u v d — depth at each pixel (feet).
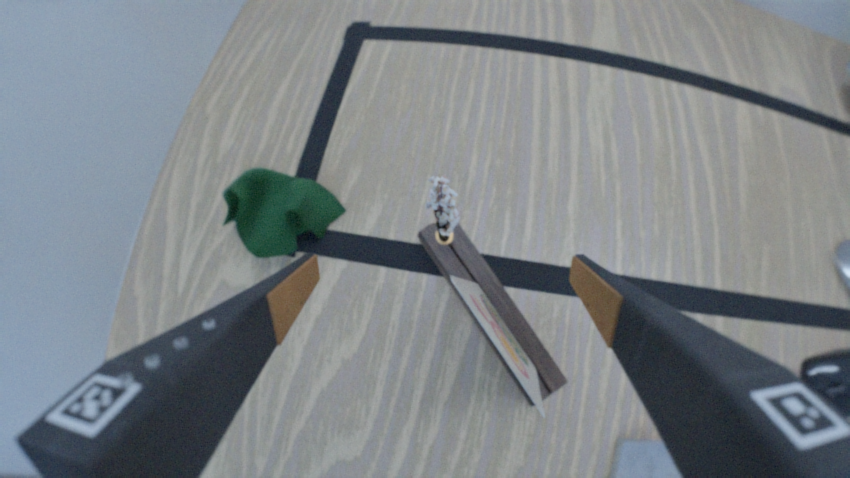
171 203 1.237
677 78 1.198
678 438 0.187
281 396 1.007
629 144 1.135
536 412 0.936
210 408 0.207
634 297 0.278
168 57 1.192
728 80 1.181
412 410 0.969
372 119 1.244
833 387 0.755
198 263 1.154
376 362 1.016
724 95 1.162
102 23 0.864
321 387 1.007
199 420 0.194
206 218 1.200
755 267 0.973
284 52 1.392
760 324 0.921
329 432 0.968
